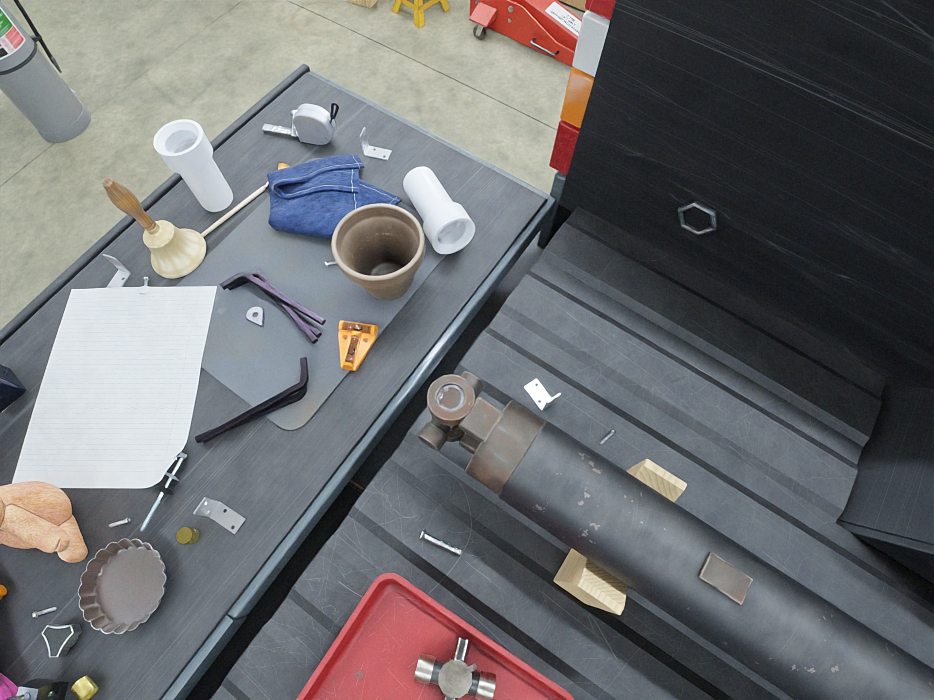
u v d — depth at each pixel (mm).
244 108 2056
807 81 455
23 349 664
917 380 644
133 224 745
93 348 665
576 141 679
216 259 719
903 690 380
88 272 712
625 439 630
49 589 550
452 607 560
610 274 722
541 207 770
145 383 648
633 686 525
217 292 698
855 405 651
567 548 583
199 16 2289
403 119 843
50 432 620
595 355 673
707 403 649
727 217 630
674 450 625
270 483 602
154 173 1918
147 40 2223
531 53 2208
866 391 662
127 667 523
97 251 729
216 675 775
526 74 2154
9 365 655
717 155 571
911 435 619
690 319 696
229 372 653
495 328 694
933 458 585
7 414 628
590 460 458
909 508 568
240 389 644
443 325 687
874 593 562
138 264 718
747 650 409
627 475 462
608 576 469
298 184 749
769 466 619
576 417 640
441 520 589
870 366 675
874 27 392
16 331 674
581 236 747
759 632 402
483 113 2059
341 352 660
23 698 464
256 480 603
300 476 606
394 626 542
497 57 2194
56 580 554
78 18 2288
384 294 662
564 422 637
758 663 409
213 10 2306
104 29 2255
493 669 528
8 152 1959
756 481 618
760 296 700
